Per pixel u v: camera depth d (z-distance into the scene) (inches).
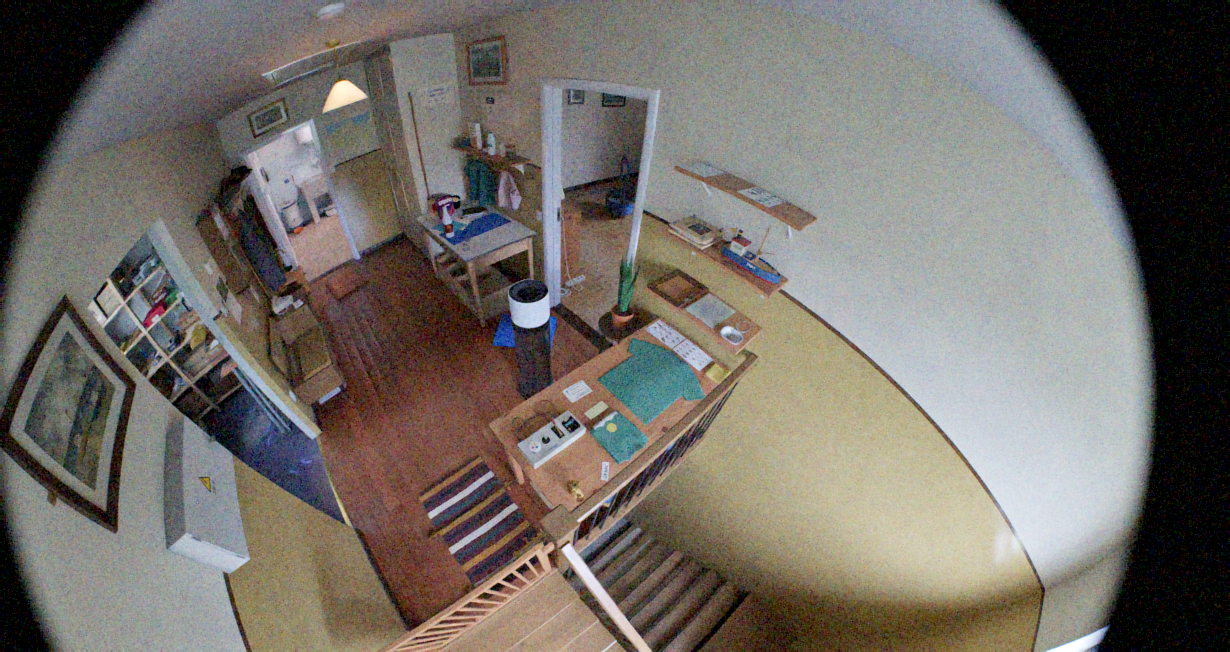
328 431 94.40
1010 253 16.33
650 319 88.60
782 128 36.20
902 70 15.49
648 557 160.72
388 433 95.30
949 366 32.13
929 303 31.69
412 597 68.79
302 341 93.00
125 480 12.92
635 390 69.70
